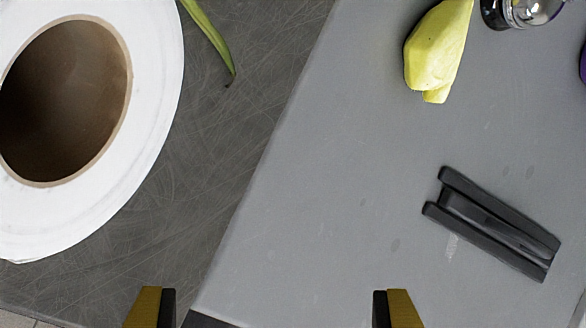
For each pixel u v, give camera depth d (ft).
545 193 4.717
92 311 3.034
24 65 2.518
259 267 3.703
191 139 3.088
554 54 4.465
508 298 4.764
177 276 3.202
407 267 4.236
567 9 4.433
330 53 3.632
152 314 0.703
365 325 4.169
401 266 4.210
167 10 2.387
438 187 4.220
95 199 2.407
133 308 0.708
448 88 3.905
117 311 3.092
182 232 3.166
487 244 4.507
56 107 2.460
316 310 3.958
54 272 2.913
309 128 3.669
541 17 4.048
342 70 3.692
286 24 3.198
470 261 4.499
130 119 2.404
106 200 2.428
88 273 2.987
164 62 2.420
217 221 3.243
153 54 2.395
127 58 2.354
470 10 3.870
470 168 4.318
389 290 0.728
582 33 4.551
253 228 3.631
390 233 4.109
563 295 5.056
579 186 4.878
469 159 4.297
